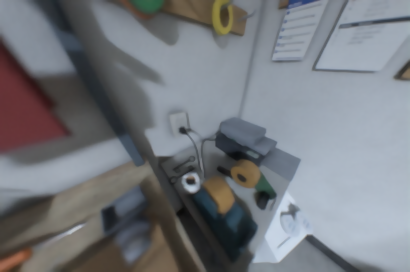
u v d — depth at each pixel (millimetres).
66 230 228
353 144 456
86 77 208
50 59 198
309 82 490
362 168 461
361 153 447
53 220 243
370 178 453
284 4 443
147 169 378
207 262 734
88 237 220
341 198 562
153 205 279
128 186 323
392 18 285
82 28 207
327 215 650
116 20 233
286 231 495
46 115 127
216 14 323
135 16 249
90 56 232
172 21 303
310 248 784
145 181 338
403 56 301
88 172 332
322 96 475
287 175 390
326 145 530
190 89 450
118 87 290
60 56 204
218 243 284
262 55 590
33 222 236
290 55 492
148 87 341
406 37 281
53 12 133
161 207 275
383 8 289
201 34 375
